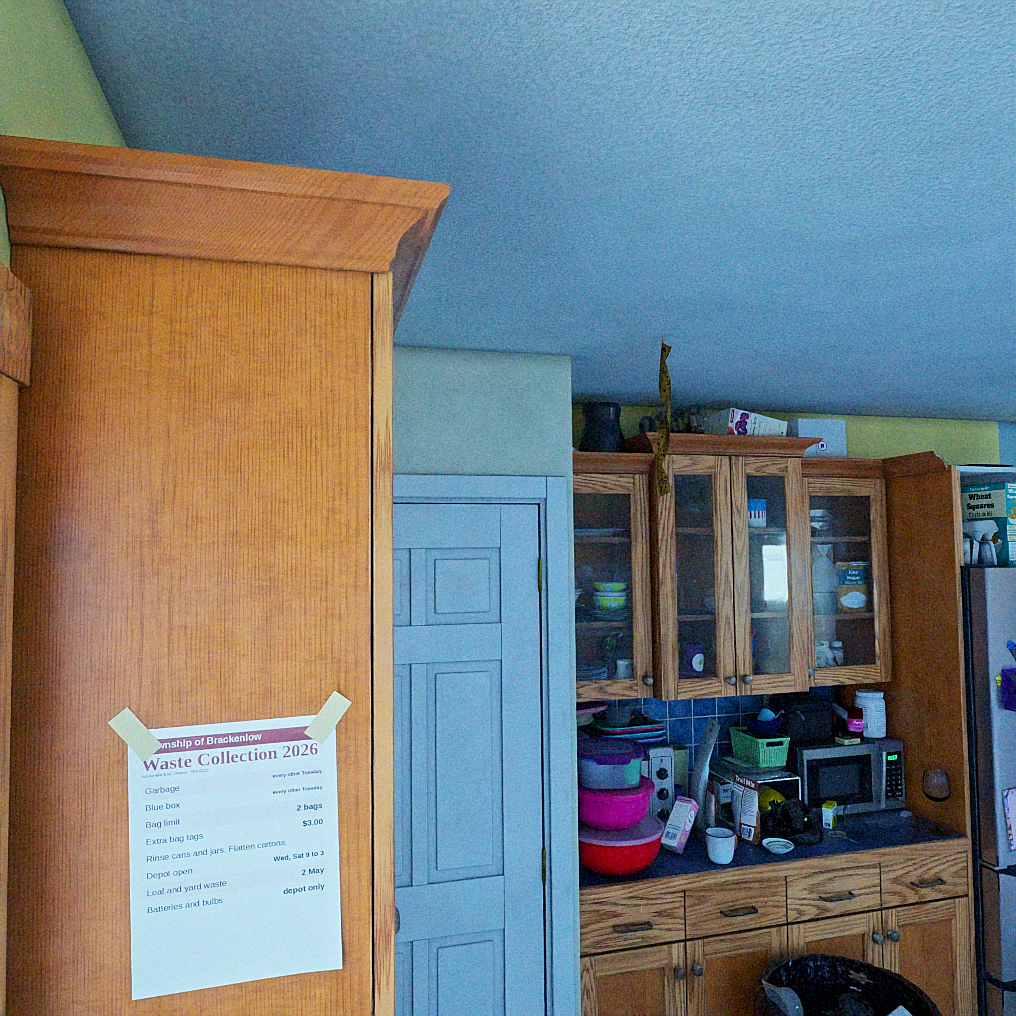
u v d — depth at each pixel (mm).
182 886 631
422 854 1980
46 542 621
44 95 703
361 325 696
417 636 2009
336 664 673
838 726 2980
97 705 623
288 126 983
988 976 2467
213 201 640
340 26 796
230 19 783
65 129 765
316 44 824
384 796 679
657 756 2527
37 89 685
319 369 684
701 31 810
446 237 1338
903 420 3237
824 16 788
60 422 629
